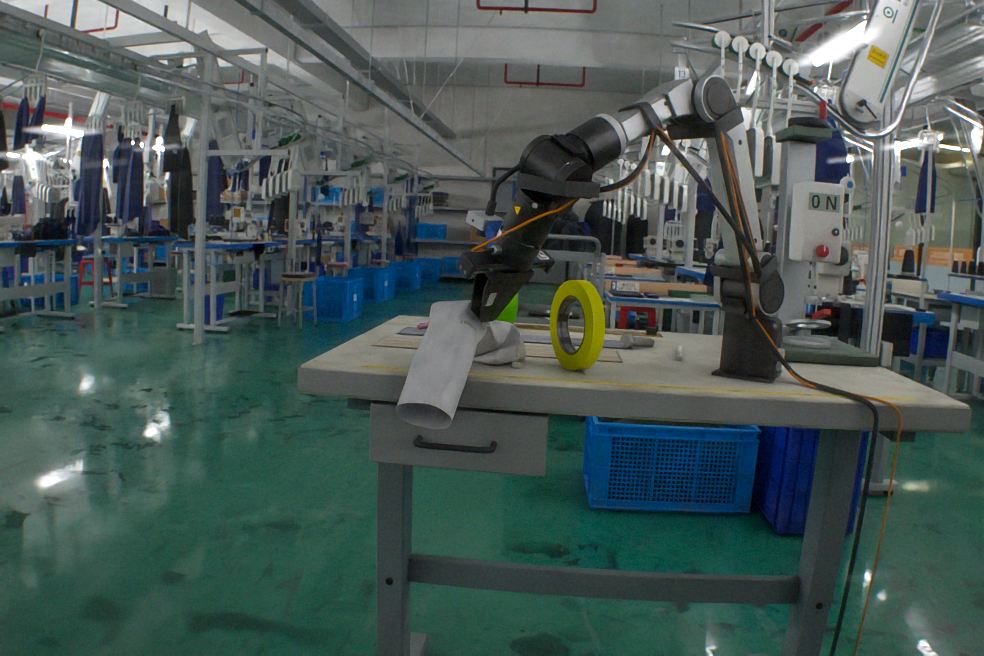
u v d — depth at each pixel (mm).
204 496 2357
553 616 1744
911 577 1914
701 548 2177
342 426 3371
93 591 1618
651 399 893
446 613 1733
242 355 4980
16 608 1458
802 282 1322
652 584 1245
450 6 8661
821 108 1247
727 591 1234
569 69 11862
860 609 1745
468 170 13880
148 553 1880
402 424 931
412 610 1737
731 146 930
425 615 1716
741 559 2093
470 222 916
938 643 1530
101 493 2262
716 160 961
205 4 7036
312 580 1848
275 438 3100
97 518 2057
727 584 1233
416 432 930
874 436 851
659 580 1243
